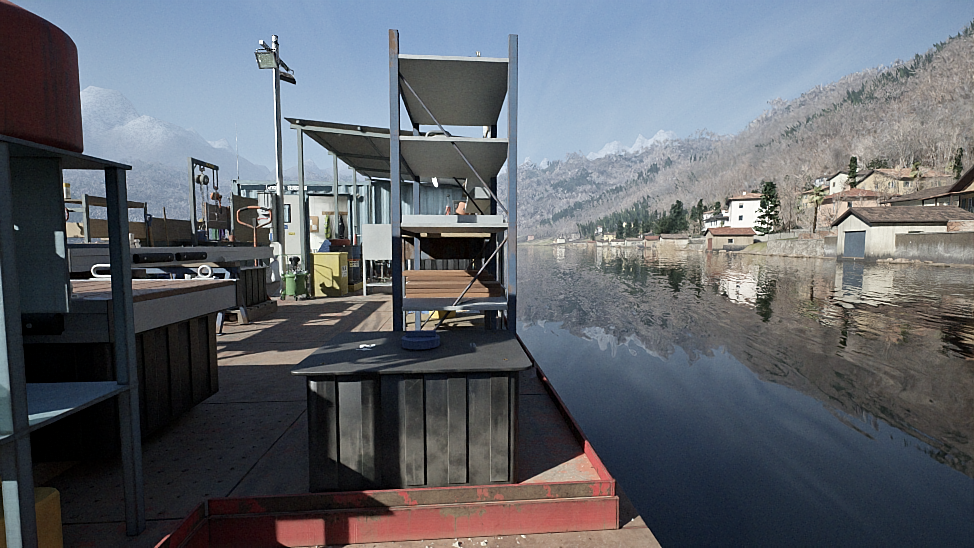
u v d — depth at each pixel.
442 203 11.260
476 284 2.201
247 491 1.323
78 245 2.481
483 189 3.038
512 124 1.835
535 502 1.268
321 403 1.278
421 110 2.472
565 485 1.284
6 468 0.810
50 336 1.273
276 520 1.207
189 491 1.322
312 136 6.963
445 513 1.247
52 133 0.904
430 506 1.247
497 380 1.317
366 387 1.286
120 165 1.059
